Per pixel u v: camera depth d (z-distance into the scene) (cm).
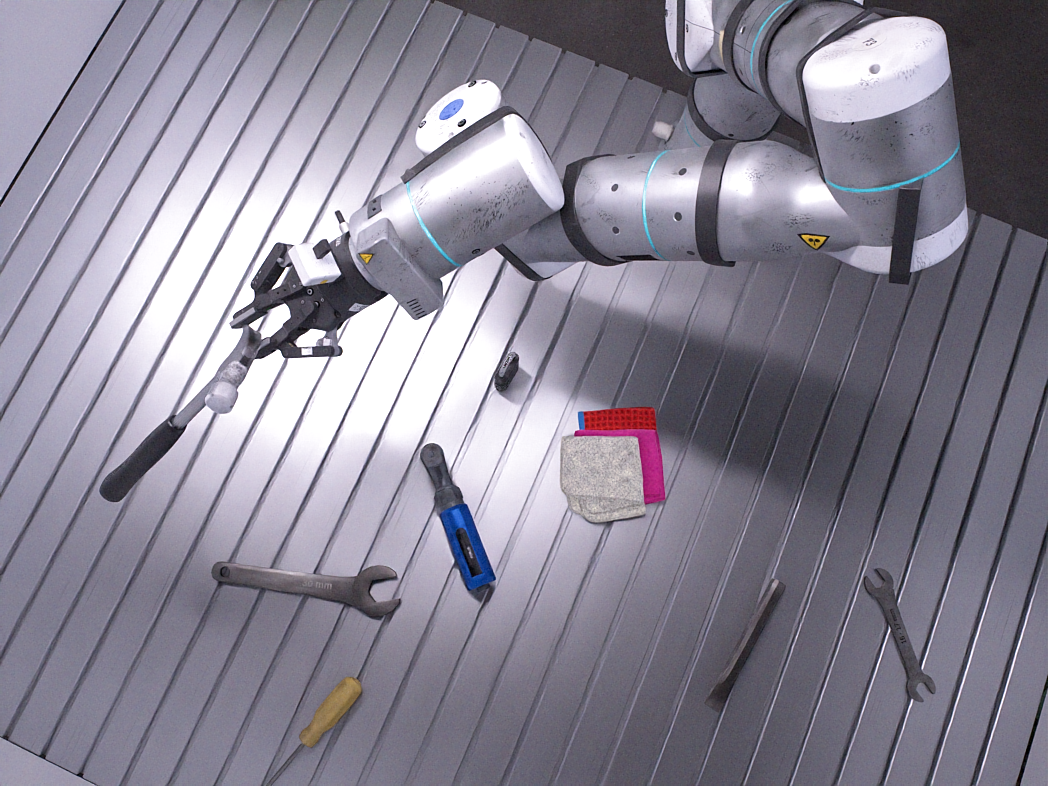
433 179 74.7
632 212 75.5
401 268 75.4
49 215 128.0
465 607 115.9
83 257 126.6
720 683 112.2
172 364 123.1
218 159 130.1
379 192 129.0
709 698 112.1
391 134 131.1
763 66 74.3
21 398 121.9
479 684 113.8
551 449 121.9
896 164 59.8
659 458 118.9
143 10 135.7
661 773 111.5
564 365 123.3
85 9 129.0
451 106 81.7
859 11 67.7
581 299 125.5
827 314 125.2
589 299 125.5
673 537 118.1
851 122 59.0
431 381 122.7
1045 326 125.0
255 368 123.0
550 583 116.7
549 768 111.5
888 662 114.6
